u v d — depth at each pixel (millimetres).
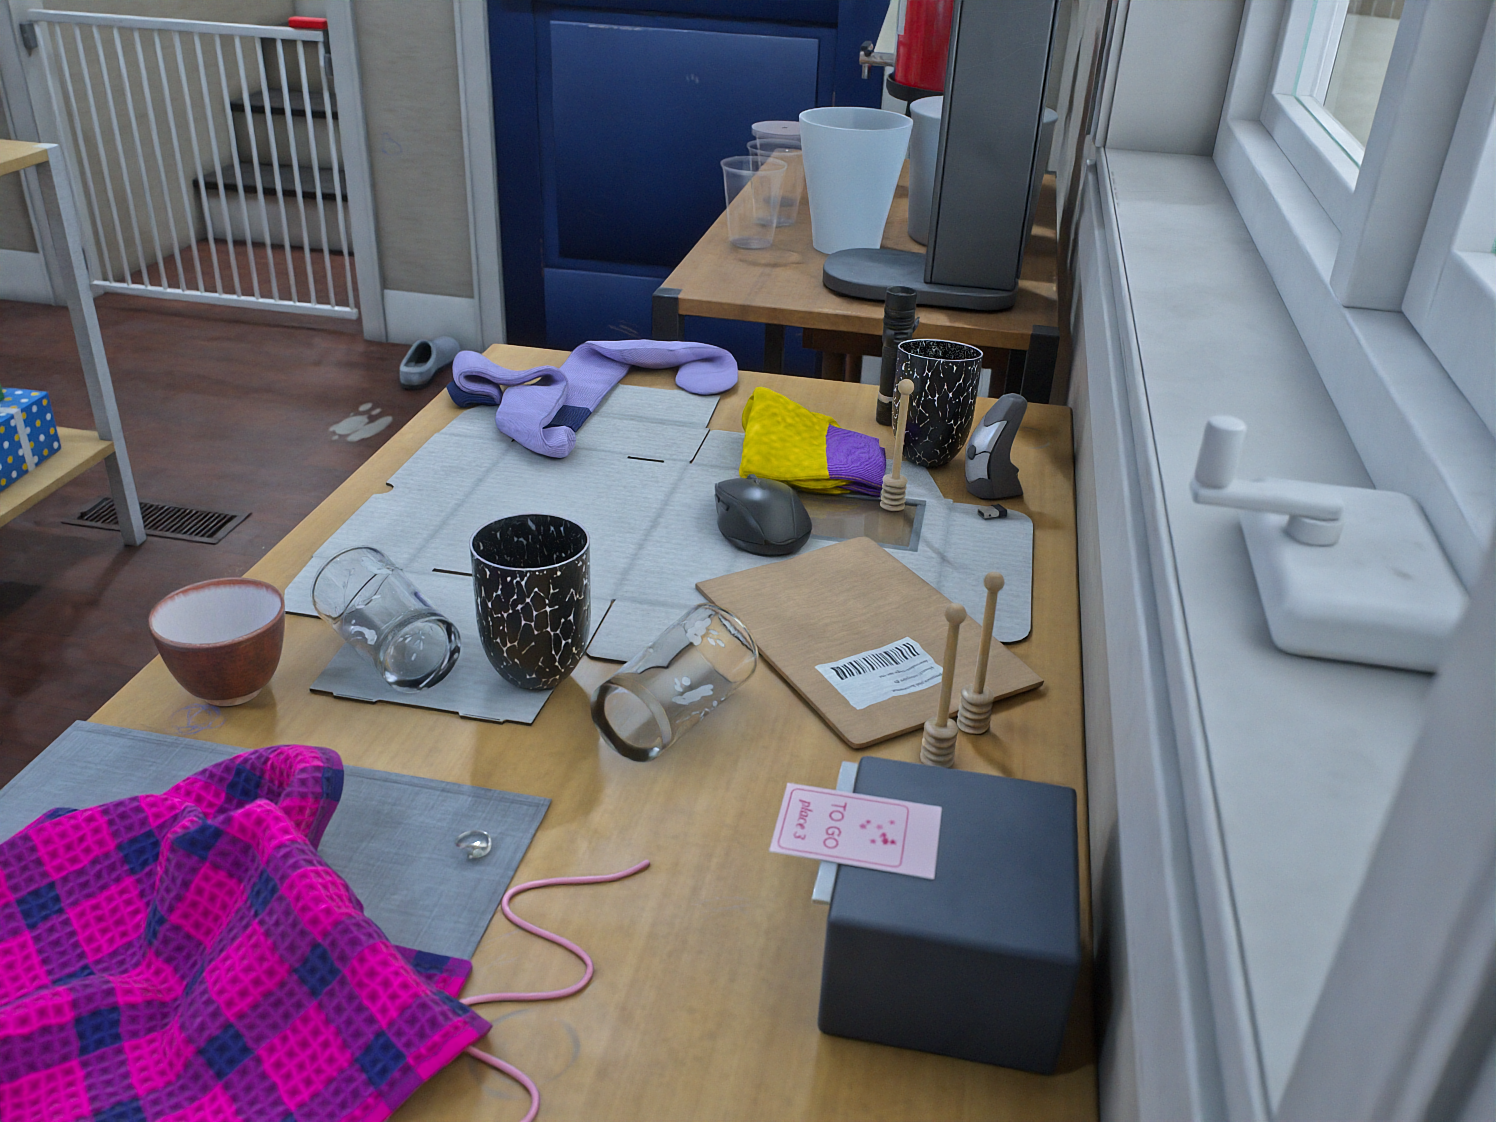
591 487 1074
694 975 632
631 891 679
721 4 2884
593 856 701
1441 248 686
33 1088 555
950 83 1286
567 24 2973
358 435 2939
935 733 764
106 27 3616
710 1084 578
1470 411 622
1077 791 763
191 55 4004
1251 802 431
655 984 626
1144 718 520
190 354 3324
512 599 769
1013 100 1282
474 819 720
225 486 2700
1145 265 959
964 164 1321
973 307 1373
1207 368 779
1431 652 492
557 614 781
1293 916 386
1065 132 2261
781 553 982
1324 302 790
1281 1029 349
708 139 3037
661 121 3039
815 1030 606
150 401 3060
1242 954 374
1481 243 671
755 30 2903
